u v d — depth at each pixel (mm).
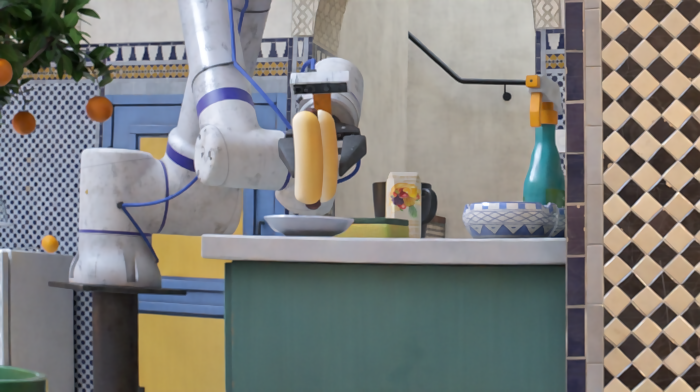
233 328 1329
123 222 2338
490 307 1291
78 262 2315
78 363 4493
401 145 5870
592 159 1175
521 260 1285
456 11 6961
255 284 1336
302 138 1690
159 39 4722
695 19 1188
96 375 2298
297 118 1701
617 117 1180
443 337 1292
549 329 1277
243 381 1314
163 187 2405
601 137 1178
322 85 1822
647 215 1156
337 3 4838
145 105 4708
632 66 1188
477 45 6901
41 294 4276
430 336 1294
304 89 1822
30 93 4766
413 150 6831
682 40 1186
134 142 4642
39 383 2629
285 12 4660
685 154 1162
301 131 1692
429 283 1307
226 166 1887
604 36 1199
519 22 6891
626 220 1158
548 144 1617
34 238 4631
